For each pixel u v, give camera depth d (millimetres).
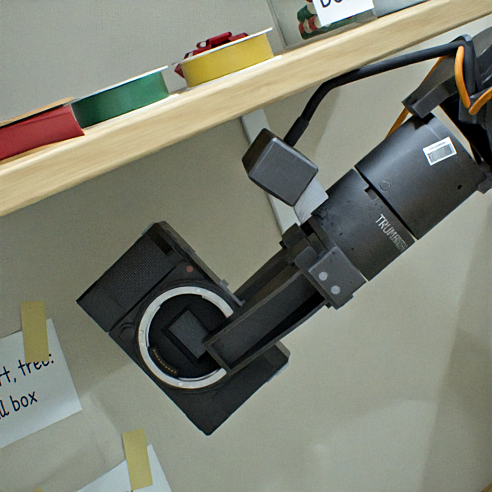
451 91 734
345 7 850
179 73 881
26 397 838
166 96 758
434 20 802
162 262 758
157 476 896
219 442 935
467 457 1100
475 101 715
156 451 899
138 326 756
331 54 741
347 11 851
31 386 841
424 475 1065
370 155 752
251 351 739
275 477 964
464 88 713
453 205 747
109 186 900
